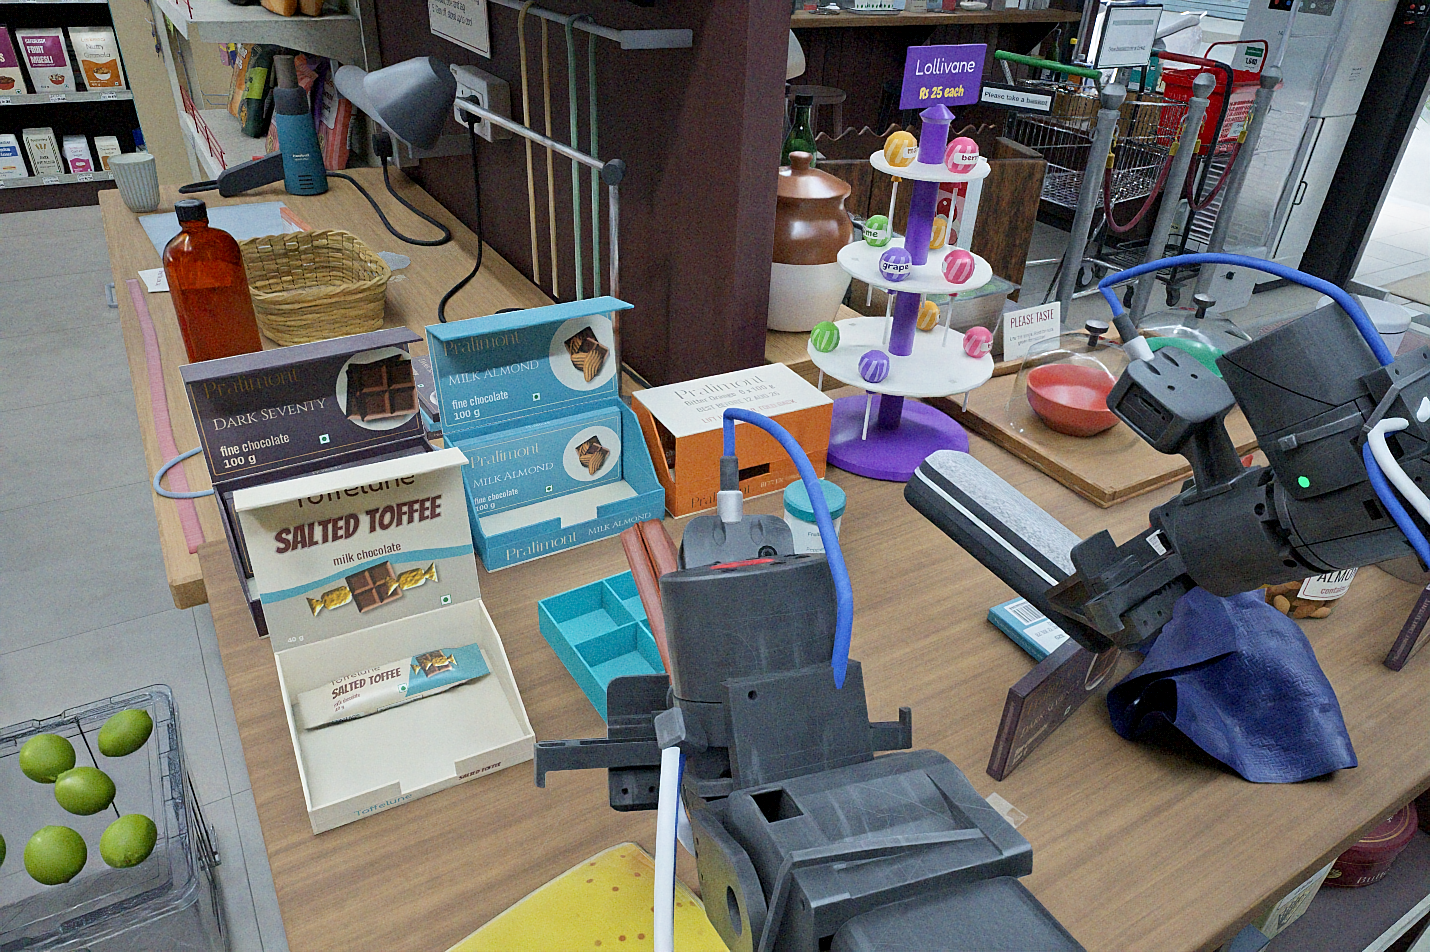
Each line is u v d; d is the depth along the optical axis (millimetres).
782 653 305
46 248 3984
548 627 718
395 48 1913
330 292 1240
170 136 3426
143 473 2549
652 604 499
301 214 1774
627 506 844
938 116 839
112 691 1875
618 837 582
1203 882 574
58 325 3333
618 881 542
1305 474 419
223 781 1702
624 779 421
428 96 923
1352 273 4206
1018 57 3345
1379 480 385
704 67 960
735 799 267
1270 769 649
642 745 417
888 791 256
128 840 1164
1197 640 673
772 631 305
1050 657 624
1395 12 3772
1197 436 477
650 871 549
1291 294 4196
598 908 524
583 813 596
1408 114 3855
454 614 688
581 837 581
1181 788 635
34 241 4050
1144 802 624
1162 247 3185
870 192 2613
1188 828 607
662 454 873
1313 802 630
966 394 997
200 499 961
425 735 642
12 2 4004
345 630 652
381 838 574
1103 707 697
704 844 281
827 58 4098
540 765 410
